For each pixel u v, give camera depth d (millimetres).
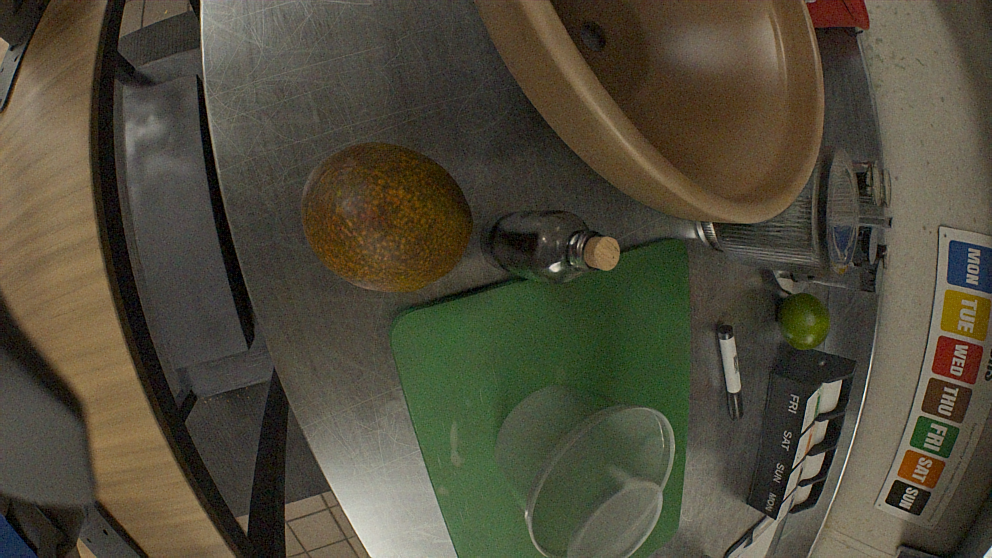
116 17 161
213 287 705
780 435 459
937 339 369
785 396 447
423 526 269
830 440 447
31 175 131
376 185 151
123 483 190
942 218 335
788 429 446
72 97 141
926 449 379
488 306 254
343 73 203
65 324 164
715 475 450
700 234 348
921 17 225
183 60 660
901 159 380
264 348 856
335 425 231
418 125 228
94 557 161
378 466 247
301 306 214
